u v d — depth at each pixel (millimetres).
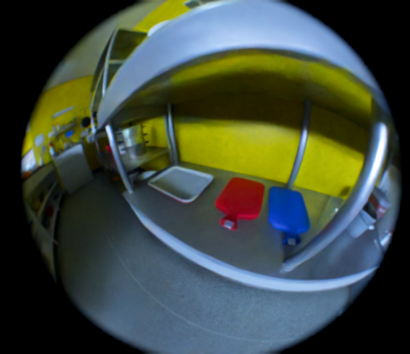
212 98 544
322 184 440
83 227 540
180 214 419
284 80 181
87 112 1106
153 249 589
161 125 836
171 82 248
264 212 408
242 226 361
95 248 426
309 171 465
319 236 124
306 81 132
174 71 77
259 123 503
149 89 261
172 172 710
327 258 153
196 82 282
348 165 288
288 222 300
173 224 374
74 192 1021
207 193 536
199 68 176
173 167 748
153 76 77
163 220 388
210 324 172
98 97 489
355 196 59
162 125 830
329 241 97
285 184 568
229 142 641
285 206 365
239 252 275
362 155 192
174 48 50
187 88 343
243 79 245
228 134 619
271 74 169
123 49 237
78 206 765
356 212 54
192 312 242
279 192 444
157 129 883
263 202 460
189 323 171
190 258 474
